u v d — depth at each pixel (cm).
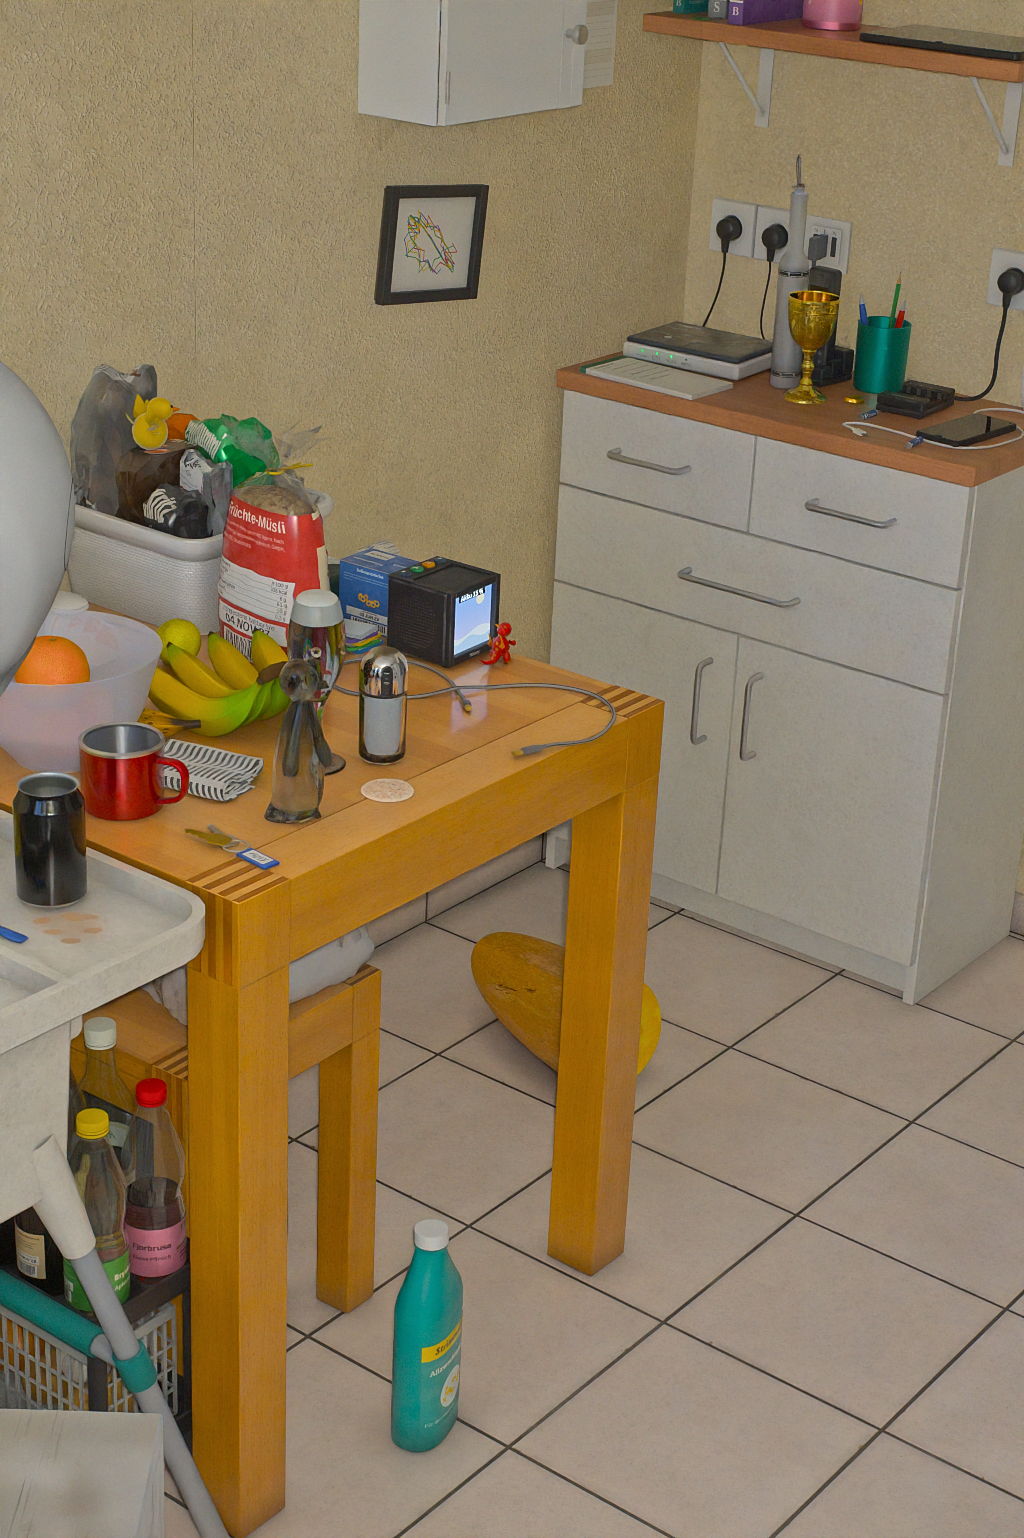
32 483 93.7
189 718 258.2
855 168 367.7
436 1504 260.9
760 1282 300.1
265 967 229.4
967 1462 270.9
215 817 240.5
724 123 379.6
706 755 374.1
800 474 348.3
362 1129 281.5
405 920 379.6
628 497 368.7
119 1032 260.3
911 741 350.1
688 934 384.5
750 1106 337.9
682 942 382.0
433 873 247.2
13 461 92.9
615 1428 273.5
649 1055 341.8
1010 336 360.1
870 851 360.3
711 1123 333.4
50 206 282.6
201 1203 240.6
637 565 371.4
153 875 230.2
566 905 391.9
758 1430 274.3
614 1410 276.3
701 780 376.1
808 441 344.8
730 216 383.6
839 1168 324.5
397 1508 259.8
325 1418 272.8
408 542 354.3
